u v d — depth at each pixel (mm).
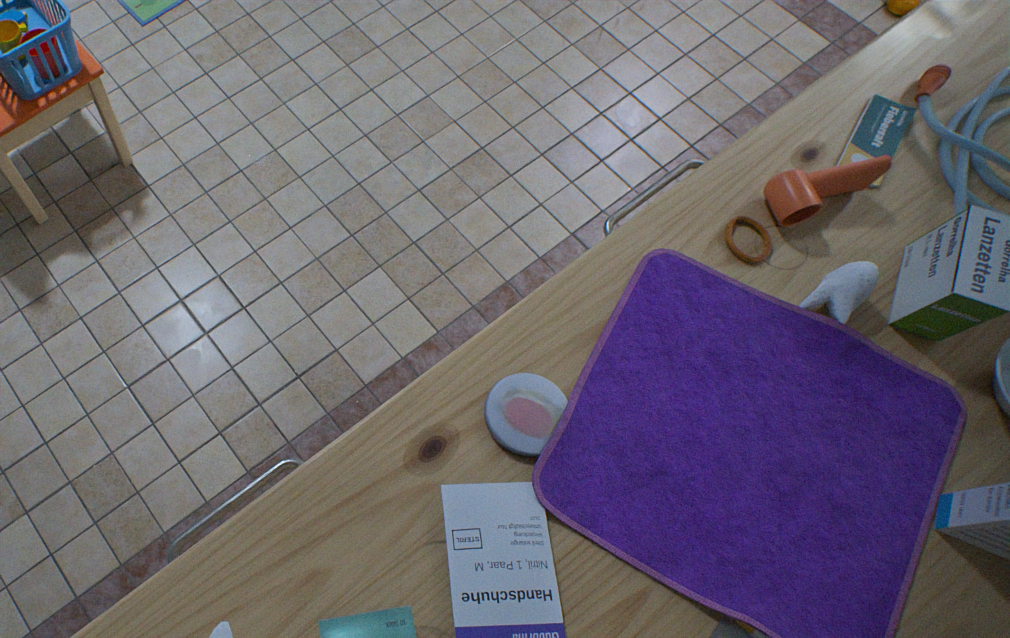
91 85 1288
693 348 424
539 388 411
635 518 388
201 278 1426
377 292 1408
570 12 1675
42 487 1274
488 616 363
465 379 421
